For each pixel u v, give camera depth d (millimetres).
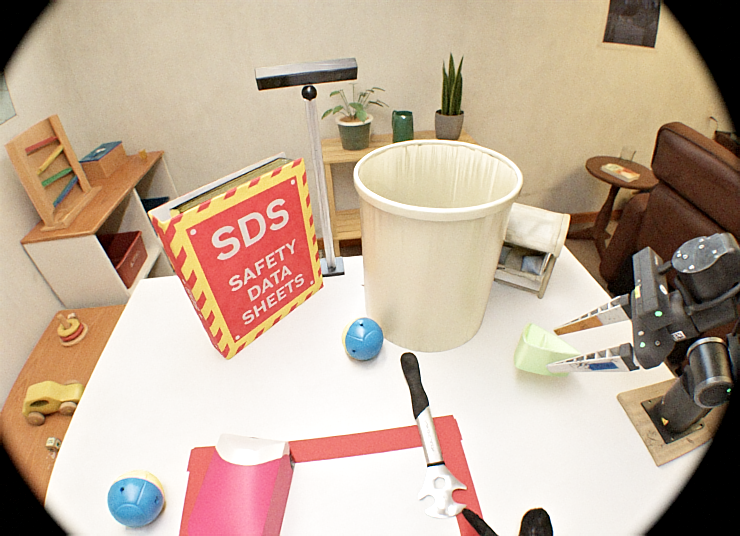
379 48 1660
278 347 663
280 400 576
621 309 467
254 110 1788
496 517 419
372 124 1896
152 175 1895
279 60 1650
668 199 1324
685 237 1262
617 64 1770
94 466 485
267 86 561
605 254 1836
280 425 541
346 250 2345
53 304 1367
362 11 1549
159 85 1651
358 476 475
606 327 649
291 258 670
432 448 485
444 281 523
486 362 611
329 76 567
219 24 1519
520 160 2112
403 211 457
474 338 654
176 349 669
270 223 596
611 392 541
